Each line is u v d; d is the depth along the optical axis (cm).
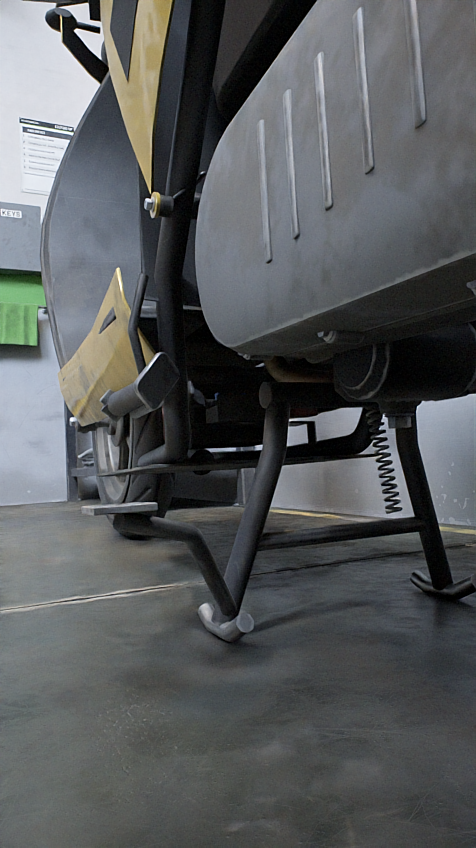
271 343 39.6
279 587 70.0
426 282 25.5
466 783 26.6
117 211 102.5
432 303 28.4
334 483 162.8
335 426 161.8
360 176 27.3
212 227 44.6
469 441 118.2
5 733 34.3
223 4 45.6
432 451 127.8
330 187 29.5
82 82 337.1
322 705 35.8
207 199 45.5
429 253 24.2
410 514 134.6
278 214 34.6
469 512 118.6
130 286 99.2
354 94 27.6
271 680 40.4
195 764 29.6
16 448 306.1
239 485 205.6
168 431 60.9
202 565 43.2
